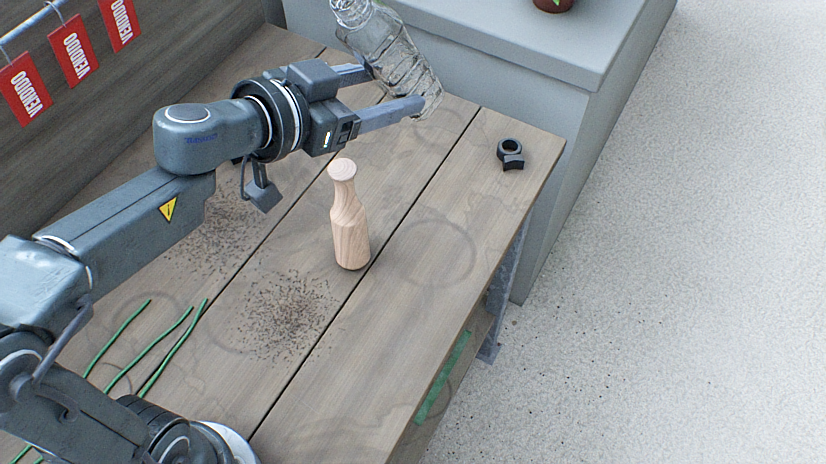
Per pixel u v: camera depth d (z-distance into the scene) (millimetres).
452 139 1038
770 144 2139
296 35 1179
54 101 855
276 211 948
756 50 2416
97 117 933
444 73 1248
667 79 2312
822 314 1774
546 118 1204
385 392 793
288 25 1371
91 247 385
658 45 2420
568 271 1837
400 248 915
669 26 2487
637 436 1569
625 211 1965
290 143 510
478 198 970
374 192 972
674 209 1974
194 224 485
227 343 826
